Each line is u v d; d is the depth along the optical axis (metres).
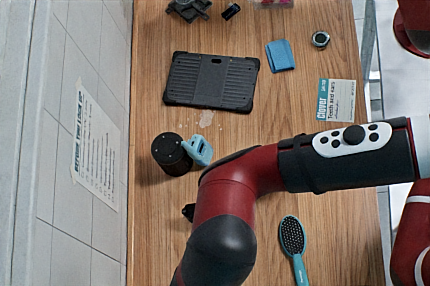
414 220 1.131
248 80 1.651
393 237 1.484
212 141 1.627
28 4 1.055
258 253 1.505
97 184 1.330
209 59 1.691
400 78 1.626
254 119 1.630
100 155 1.367
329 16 1.703
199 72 1.681
